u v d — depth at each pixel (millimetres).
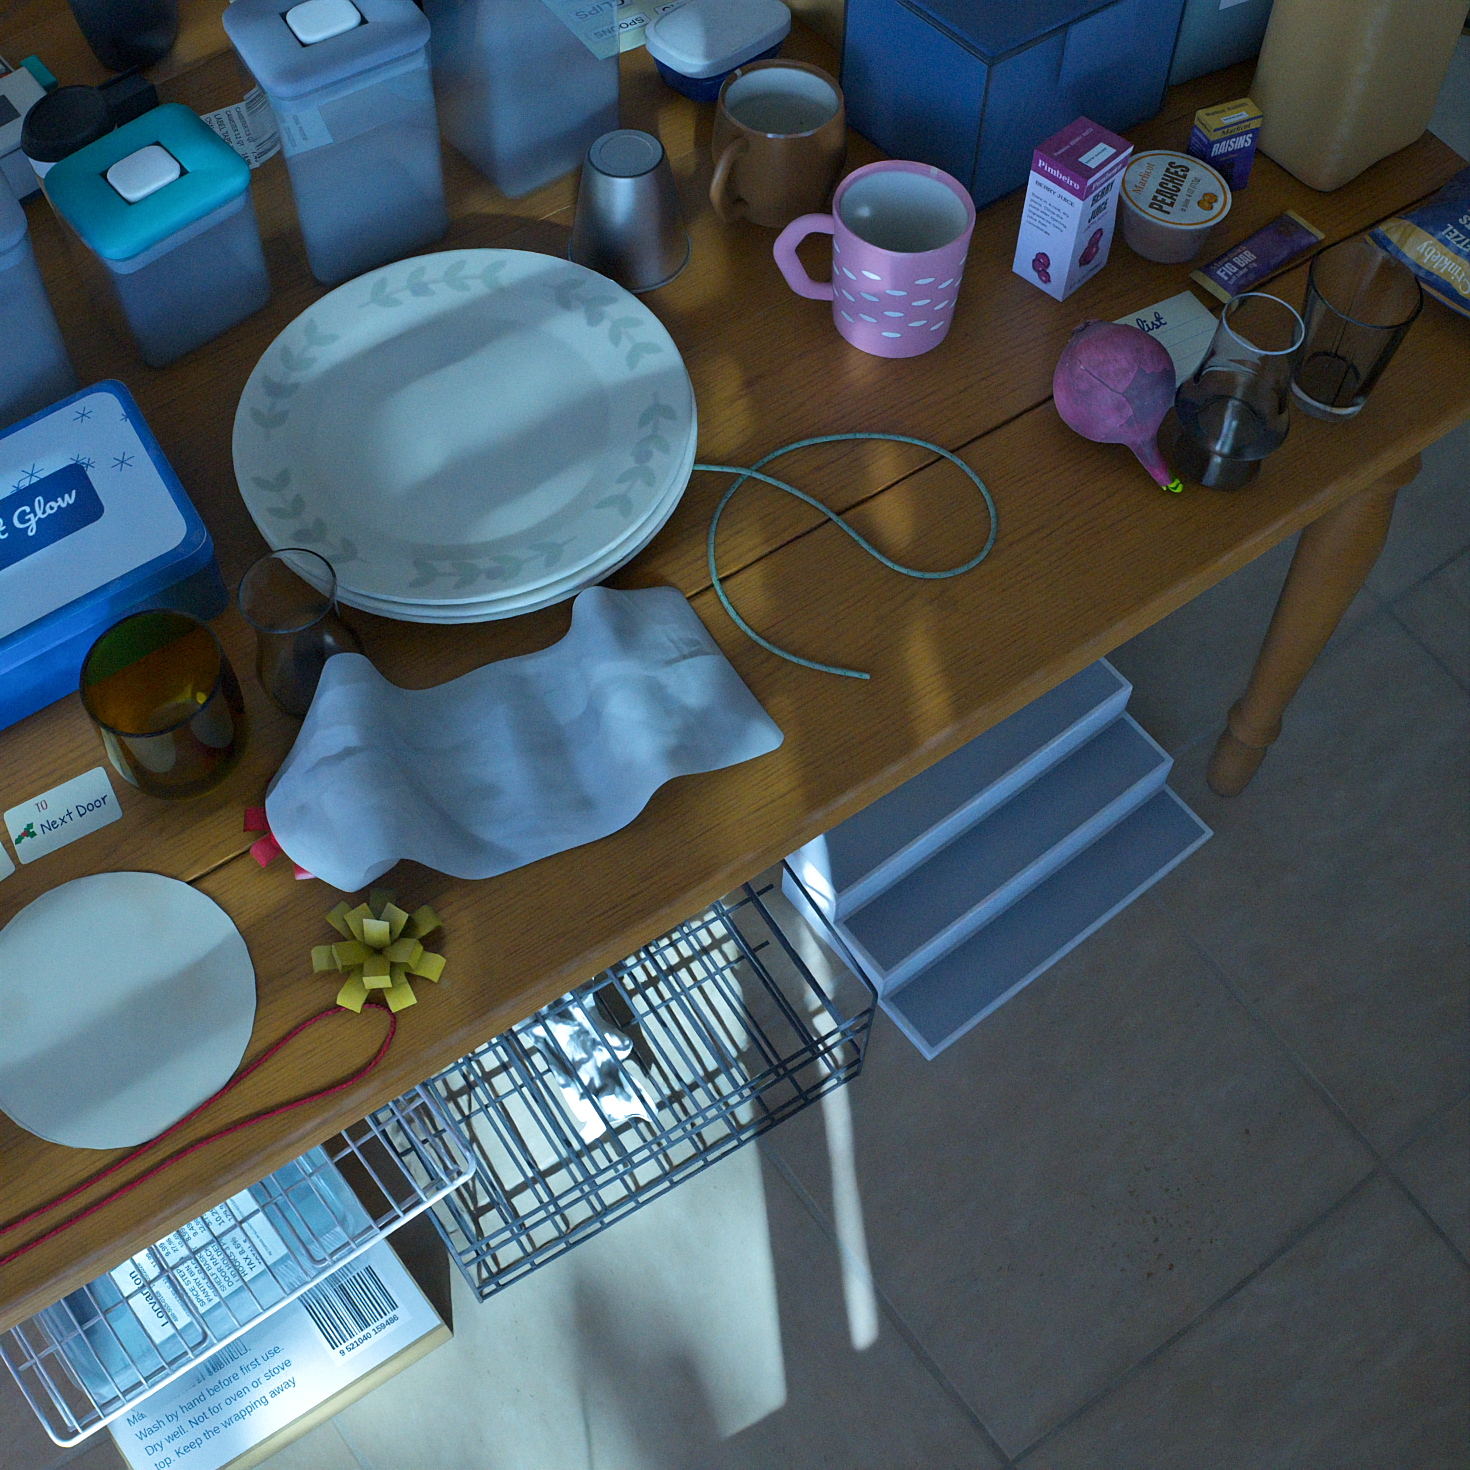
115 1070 847
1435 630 1913
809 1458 1459
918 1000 1667
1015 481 1048
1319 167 1169
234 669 970
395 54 992
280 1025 864
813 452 1055
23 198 1155
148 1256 1432
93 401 987
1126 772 1745
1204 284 1128
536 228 1149
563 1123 1611
